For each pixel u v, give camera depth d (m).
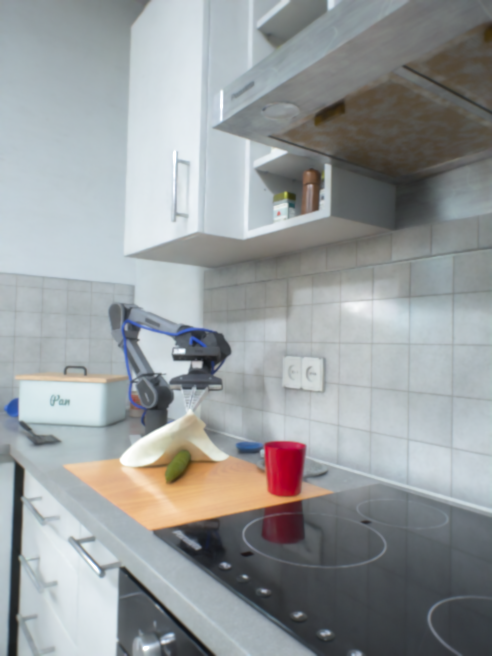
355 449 1.171
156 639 0.620
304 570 0.638
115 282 2.230
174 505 0.894
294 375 1.355
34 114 2.043
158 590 0.627
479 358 0.934
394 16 0.545
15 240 1.996
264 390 1.462
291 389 1.365
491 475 0.907
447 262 0.996
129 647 0.692
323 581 0.610
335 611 0.541
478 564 0.669
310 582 0.606
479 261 0.942
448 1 0.520
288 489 0.956
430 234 1.030
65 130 2.113
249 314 1.538
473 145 0.886
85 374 1.814
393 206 1.109
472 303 0.950
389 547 0.719
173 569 0.645
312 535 0.757
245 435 1.530
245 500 0.933
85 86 2.165
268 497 0.955
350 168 1.012
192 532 0.758
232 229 1.226
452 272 0.986
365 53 0.615
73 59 2.137
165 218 1.309
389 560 0.675
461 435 0.958
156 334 2.087
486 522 0.833
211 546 0.707
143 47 1.472
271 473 0.966
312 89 0.704
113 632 0.843
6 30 1.987
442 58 0.624
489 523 0.829
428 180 1.043
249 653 0.474
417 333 1.046
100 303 2.183
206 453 1.270
